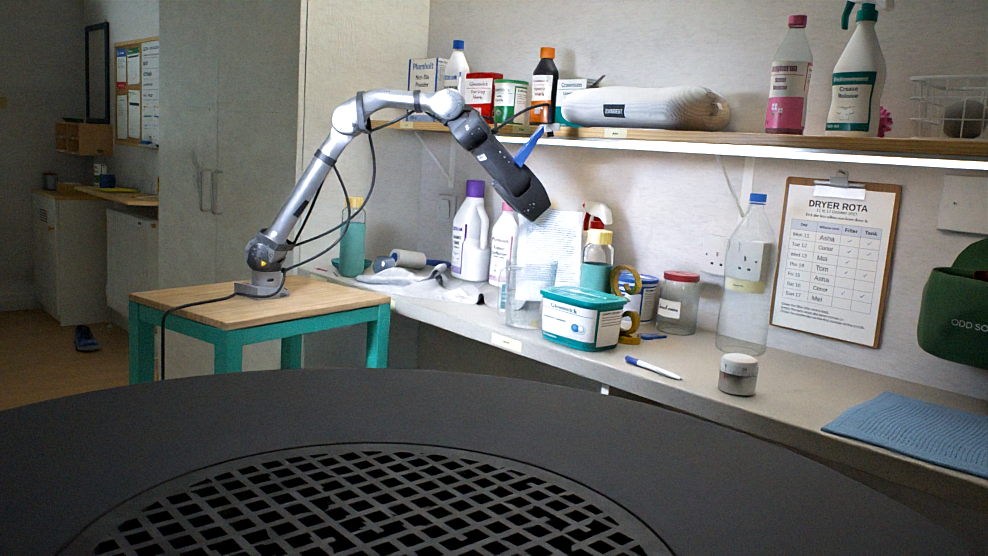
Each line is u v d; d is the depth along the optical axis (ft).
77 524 1.987
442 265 7.043
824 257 5.146
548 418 3.027
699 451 2.791
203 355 9.250
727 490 2.472
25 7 16.047
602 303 4.907
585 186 6.671
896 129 4.803
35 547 1.867
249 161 8.076
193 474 2.328
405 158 8.187
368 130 5.606
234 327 4.965
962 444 3.685
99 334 15.309
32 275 16.928
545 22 6.907
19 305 16.808
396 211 8.219
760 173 5.481
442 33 7.963
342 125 5.500
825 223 5.128
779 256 5.380
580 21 6.611
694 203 5.889
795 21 4.780
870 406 4.174
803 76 4.766
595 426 2.974
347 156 7.712
